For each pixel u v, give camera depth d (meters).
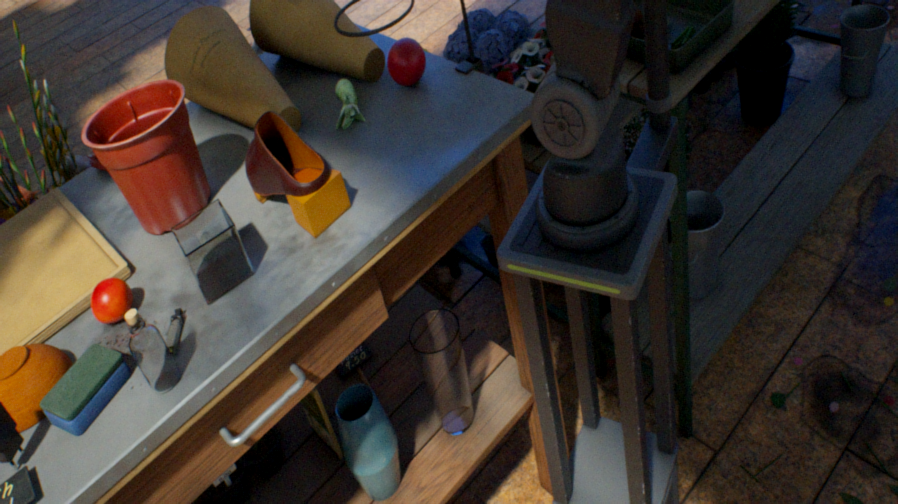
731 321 1.811
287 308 1.010
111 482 0.893
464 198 1.253
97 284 1.057
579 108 0.823
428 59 1.418
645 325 1.863
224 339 0.995
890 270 1.992
